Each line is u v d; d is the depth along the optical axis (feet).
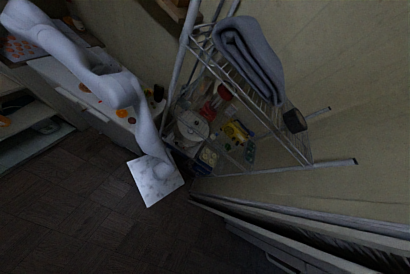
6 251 2.684
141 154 4.480
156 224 4.469
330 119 1.985
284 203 1.745
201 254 4.952
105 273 3.381
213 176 3.875
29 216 3.024
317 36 1.434
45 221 3.134
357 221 1.089
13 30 0.852
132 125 2.575
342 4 1.192
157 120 3.239
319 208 1.382
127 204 4.209
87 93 2.316
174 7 1.354
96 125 3.646
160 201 4.815
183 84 2.952
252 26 1.076
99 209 3.780
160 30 2.181
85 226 3.492
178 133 2.934
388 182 1.083
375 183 1.146
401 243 0.892
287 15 1.410
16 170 3.161
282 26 1.497
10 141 3.093
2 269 2.582
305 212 1.464
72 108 3.352
